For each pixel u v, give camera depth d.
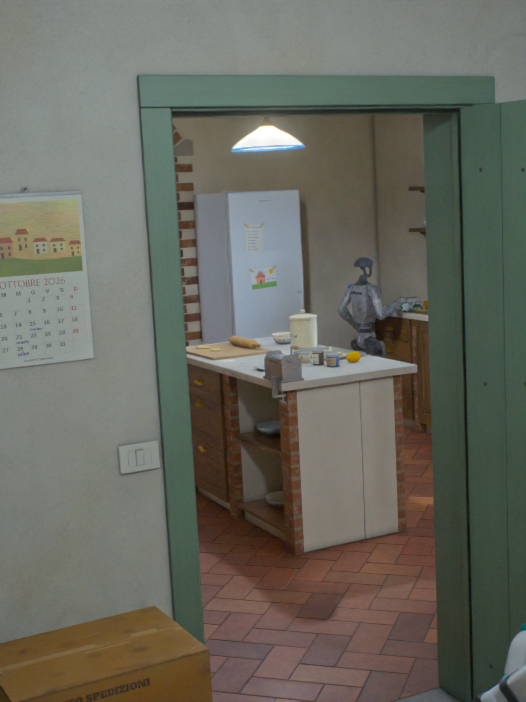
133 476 2.964
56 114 2.755
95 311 2.861
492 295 3.292
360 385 5.416
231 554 5.417
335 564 5.189
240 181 8.532
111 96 2.816
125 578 2.987
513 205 3.180
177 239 2.927
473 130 3.267
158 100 2.859
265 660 4.157
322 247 8.938
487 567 3.460
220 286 8.031
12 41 2.685
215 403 6.029
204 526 5.911
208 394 6.088
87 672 2.527
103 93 2.805
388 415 5.513
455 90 3.285
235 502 5.959
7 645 2.710
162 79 2.857
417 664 4.053
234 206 7.768
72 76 2.763
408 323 7.815
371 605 4.652
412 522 5.782
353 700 3.791
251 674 4.040
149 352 2.944
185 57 2.896
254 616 4.598
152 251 2.898
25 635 2.874
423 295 8.646
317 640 4.317
